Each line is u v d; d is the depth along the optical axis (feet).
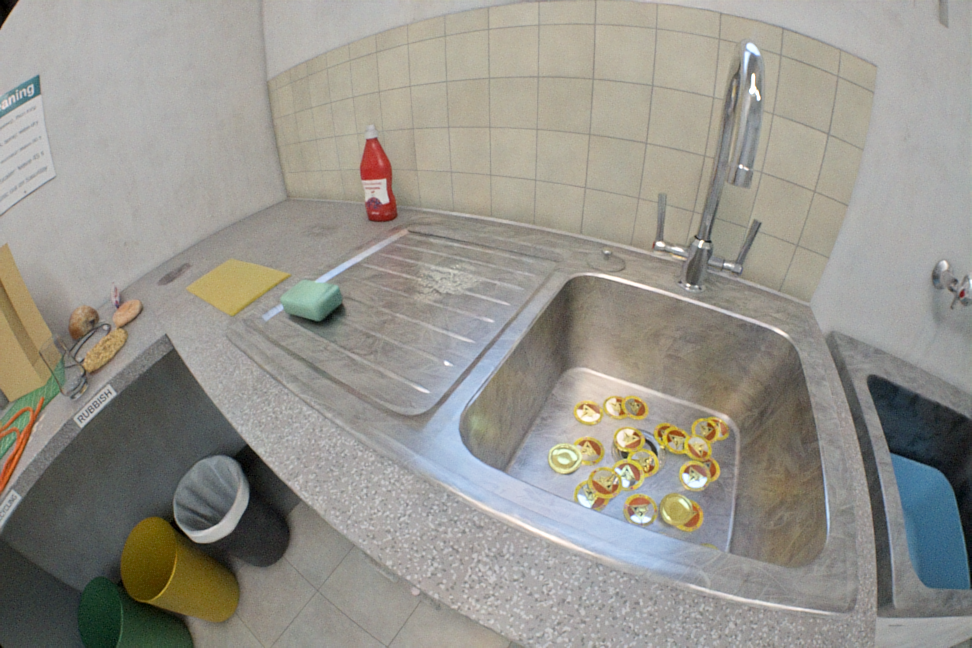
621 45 1.322
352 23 1.820
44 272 1.055
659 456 1.567
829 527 0.619
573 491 1.451
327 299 1.422
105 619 1.020
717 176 1.260
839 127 0.973
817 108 0.994
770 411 1.352
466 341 1.329
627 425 1.735
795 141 1.161
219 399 1.028
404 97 2.058
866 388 1.143
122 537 1.882
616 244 2.027
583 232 2.095
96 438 1.722
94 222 1.443
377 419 1.000
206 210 2.536
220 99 2.150
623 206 1.873
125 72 1.114
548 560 0.687
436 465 0.882
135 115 1.429
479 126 1.977
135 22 0.898
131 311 1.458
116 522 1.842
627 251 1.972
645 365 1.856
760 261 1.615
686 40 1.152
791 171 1.258
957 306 0.882
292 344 1.311
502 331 1.350
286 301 1.407
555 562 0.682
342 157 2.654
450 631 2.511
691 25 1.088
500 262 1.854
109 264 1.704
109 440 1.875
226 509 2.837
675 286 1.640
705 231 1.431
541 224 2.204
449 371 1.200
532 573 0.663
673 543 0.685
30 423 0.621
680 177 1.610
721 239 1.678
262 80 2.453
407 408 1.065
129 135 1.465
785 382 1.292
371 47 1.886
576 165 1.861
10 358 0.624
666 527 1.273
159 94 1.546
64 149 0.902
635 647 0.505
